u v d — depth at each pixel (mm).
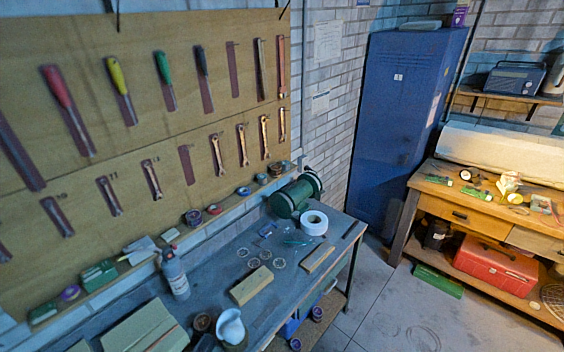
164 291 1173
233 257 1319
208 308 1093
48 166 725
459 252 1871
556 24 1486
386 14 1876
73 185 786
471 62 1816
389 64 1747
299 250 1335
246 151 1283
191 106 981
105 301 1022
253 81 1160
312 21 1331
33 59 630
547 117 1668
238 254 1330
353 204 2487
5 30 582
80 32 676
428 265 2176
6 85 612
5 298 759
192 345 971
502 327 1778
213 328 1021
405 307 1933
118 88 783
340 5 1453
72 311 938
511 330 1759
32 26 610
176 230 1076
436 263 1993
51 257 810
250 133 1260
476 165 1807
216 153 1131
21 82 629
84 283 844
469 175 1771
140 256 958
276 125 1382
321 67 1525
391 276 2163
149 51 810
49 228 779
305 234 1430
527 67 1584
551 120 1661
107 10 711
